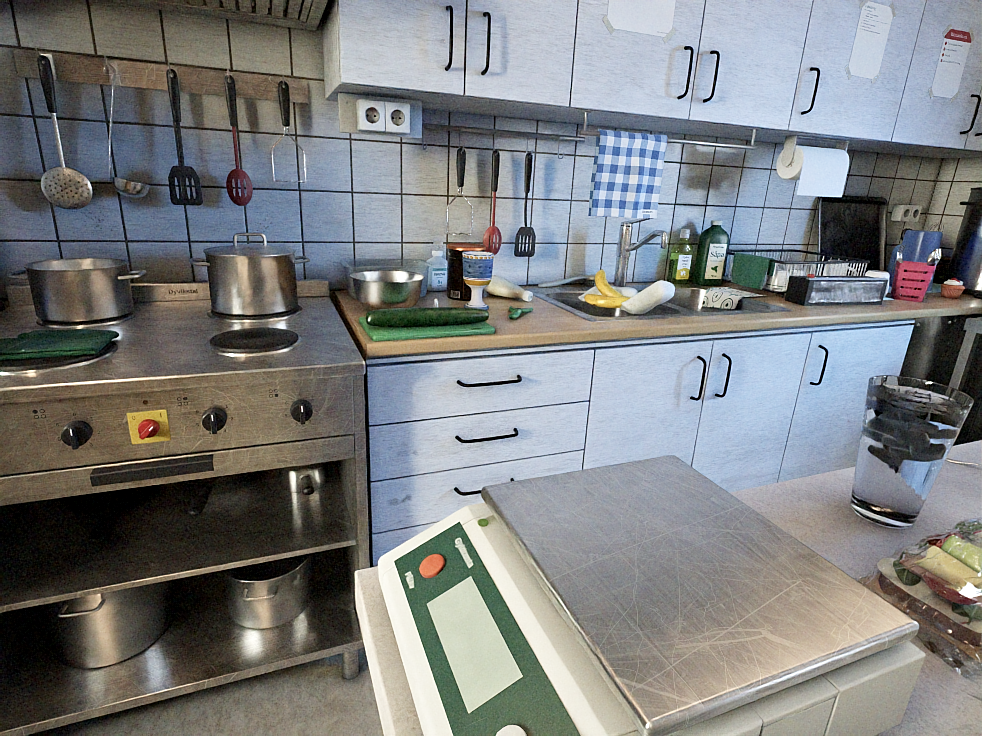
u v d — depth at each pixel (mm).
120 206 1479
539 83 1441
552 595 347
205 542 1300
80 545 1269
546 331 1388
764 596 349
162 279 1567
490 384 1337
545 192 1916
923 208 2663
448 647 353
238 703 1365
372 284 1426
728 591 352
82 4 1327
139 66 1398
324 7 1298
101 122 1410
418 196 1760
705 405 1682
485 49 1366
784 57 1695
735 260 2146
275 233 1639
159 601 1345
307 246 1683
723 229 2132
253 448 1125
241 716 1333
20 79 1327
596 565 370
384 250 1772
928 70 1931
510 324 1439
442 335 1291
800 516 602
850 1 1722
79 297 1257
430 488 1408
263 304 1399
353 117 1449
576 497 450
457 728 307
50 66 1306
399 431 1326
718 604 340
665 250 2178
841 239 2466
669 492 464
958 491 671
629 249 1931
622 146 1617
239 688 1404
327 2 1376
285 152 1583
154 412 1030
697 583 358
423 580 411
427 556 431
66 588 1139
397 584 418
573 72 1466
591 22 1443
